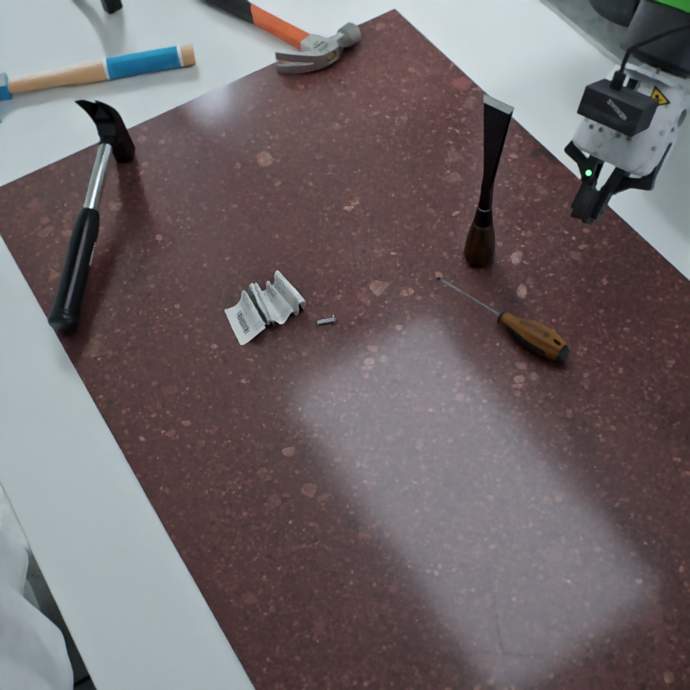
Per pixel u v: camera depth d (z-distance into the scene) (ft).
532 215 4.015
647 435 3.418
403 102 4.434
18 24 4.905
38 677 2.708
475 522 3.268
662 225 3.957
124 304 3.862
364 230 4.015
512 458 3.395
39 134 4.445
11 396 3.652
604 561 3.169
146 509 3.363
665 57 3.109
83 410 3.601
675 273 3.810
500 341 3.672
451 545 3.226
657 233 3.935
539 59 4.559
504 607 3.100
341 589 3.161
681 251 3.877
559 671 2.980
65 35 4.837
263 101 4.485
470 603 3.113
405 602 3.126
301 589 3.168
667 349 3.615
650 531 3.218
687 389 3.514
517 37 4.655
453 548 3.220
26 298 3.912
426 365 3.629
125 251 4.017
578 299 3.764
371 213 4.066
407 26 4.733
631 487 3.310
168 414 3.566
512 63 4.553
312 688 2.989
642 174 3.285
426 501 3.320
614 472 3.345
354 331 3.732
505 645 3.033
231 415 3.550
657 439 3.408
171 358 3.705
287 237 4.015
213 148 4.329
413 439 3.457
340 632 3.082
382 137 4.314
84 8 4.951
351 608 3.124
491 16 4.752
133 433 3.529
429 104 4.418
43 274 3.970
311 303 3.818
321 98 4.476
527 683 2.965
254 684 3.005
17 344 3.786
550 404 3.508
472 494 3.326
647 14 3.141
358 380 3.607
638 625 3.047
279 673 3.020
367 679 2.996
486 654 3.020
